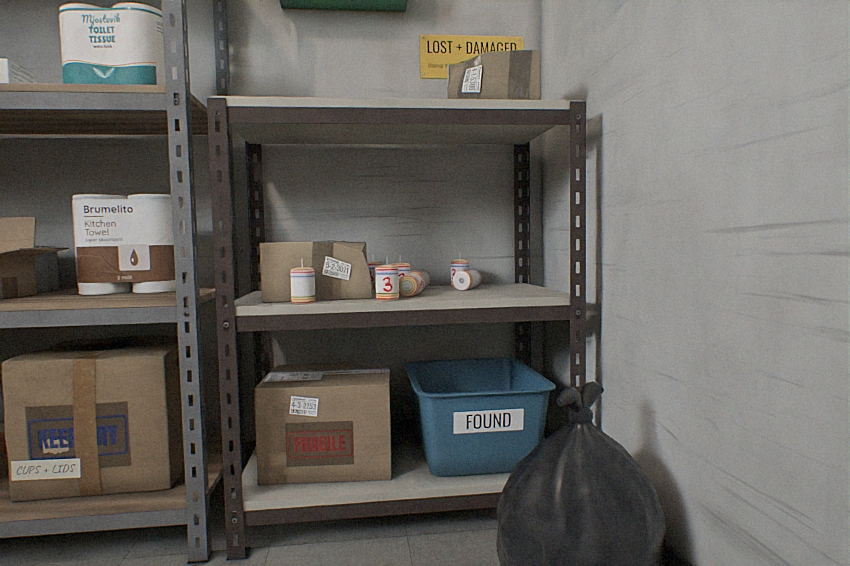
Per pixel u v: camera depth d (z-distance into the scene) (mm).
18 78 1151
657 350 1027
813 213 670
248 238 1543
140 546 1214
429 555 1157
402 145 1577
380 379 1279
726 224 827
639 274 1084
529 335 1612
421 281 1288
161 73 1206
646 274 1058
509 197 1623
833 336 647
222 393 1131
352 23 1538
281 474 1234
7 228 1284
